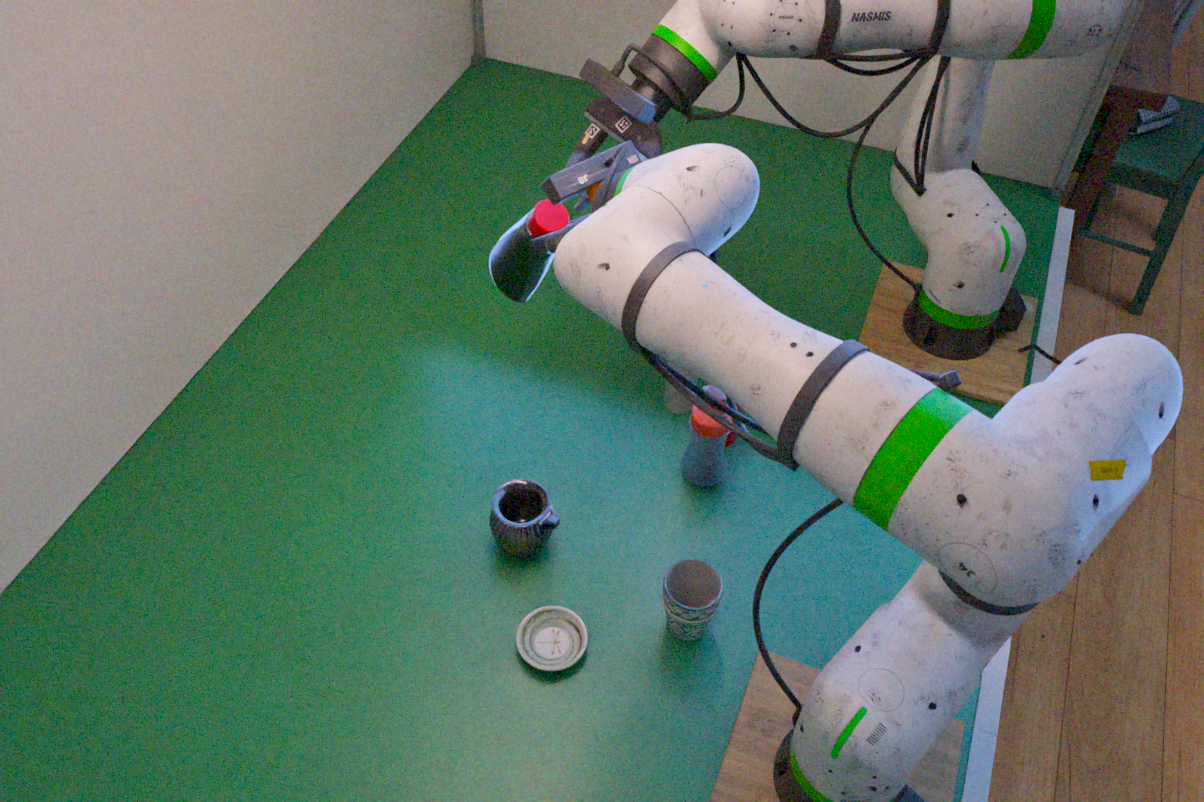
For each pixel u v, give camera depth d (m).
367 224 2.008
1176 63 3.882
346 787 1.292
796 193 2.080
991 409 1.707
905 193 1.751
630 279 0.958
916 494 0.809
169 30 1.457
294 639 1.425
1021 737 2.160
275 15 1.668
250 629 1.435
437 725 1.346
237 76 1.624
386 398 1.715
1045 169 2.074
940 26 1.274
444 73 2.278
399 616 1.449
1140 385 0.863
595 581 1.488
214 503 1.574
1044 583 0.778
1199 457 2.650
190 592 1.472
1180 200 2.709
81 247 1.420
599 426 1.678
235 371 1.753
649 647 1.421
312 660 1.405
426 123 2.232
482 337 1.809
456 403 1.709
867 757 1.081
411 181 2.098
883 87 2.083
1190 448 2.669
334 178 1.978
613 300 0.972
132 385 1.603
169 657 1.406
